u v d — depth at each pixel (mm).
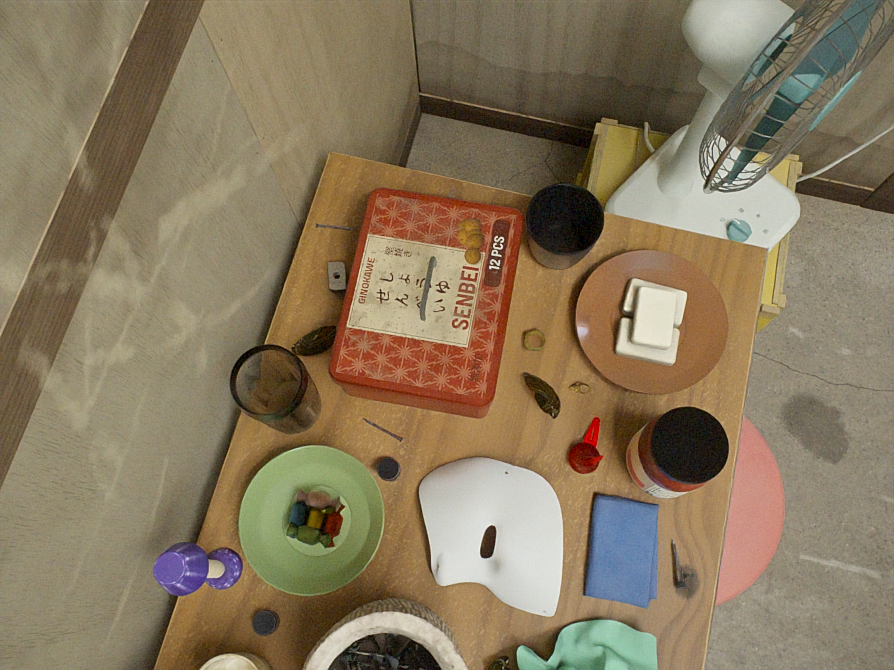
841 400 1448
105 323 618
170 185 668
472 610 827
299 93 918
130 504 736
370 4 1110
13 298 502
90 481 653
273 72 828
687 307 911
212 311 818
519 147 1618
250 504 832
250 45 758
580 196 890
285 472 852
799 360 1472
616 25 1257
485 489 823
